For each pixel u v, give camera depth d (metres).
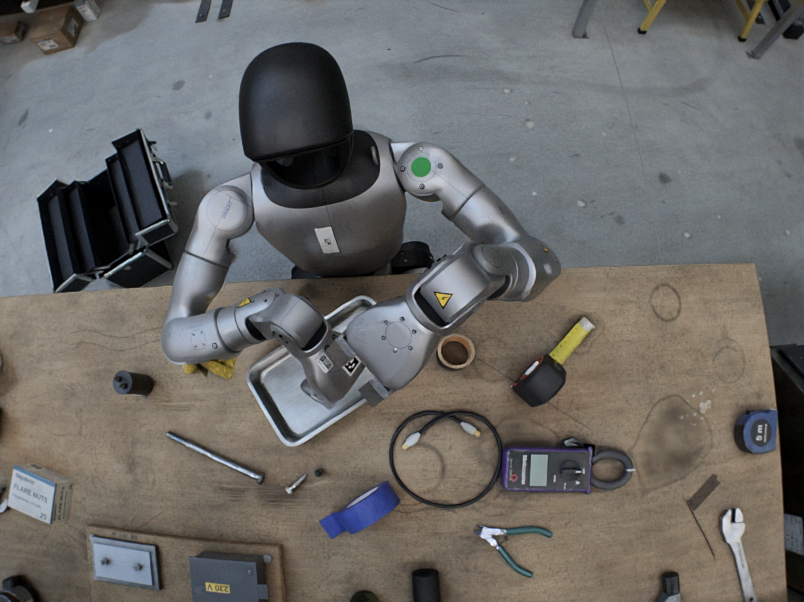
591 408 0.730
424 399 0.737
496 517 0.694
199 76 1.952
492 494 0.702
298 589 0.668
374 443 0.722
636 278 0.779
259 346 0.758
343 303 0.774
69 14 1.965
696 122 1.874
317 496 0.703
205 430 0.727
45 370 0.749
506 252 0.480
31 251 1.768
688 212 1.772
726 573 0.658
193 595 0.603
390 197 0.593
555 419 0.727
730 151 1.841
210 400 0.738
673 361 0.745
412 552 0.683
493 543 0.677
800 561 0.729
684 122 1.872
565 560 0.675
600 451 0.698
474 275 0.414
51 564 0.665
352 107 1.889
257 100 0.390
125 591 0.643
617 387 0.737
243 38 1.998
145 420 0.730
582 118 1.871
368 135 0.590
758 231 1.753
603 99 1.895
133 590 0.644
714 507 0.686
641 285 0.776
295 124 0.393
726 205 1.780
